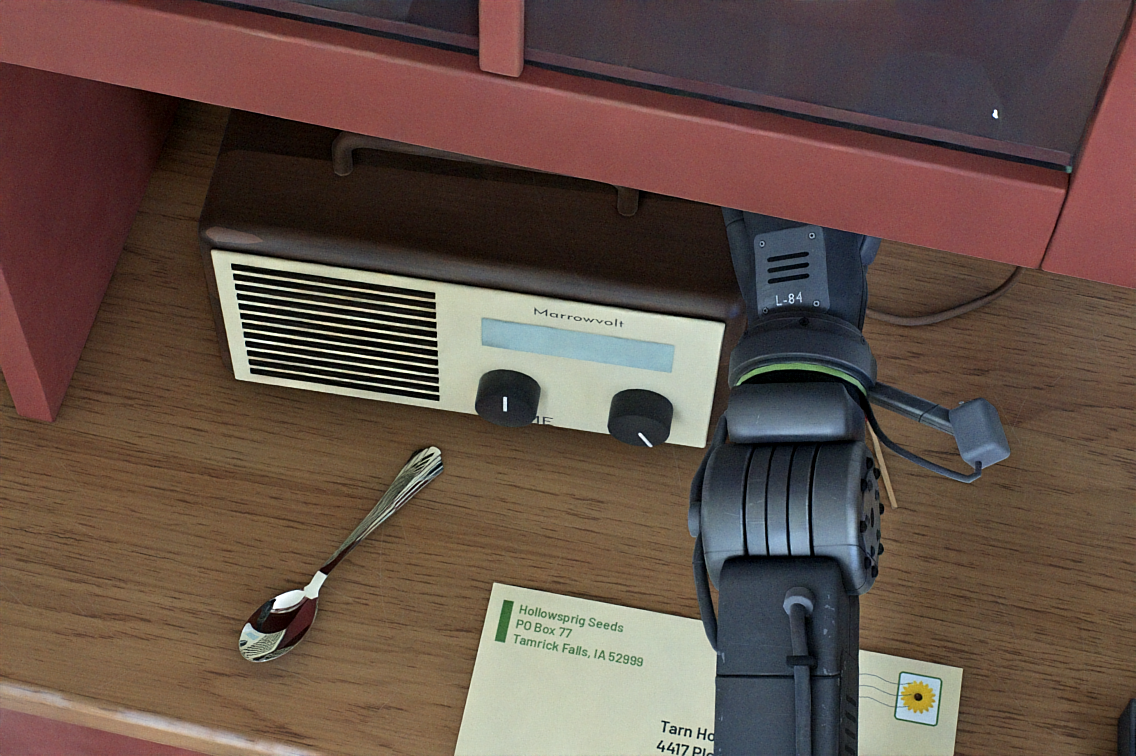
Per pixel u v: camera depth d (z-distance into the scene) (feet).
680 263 3.601
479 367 3.804
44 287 3.776
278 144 3.694
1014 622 3.843
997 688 3.780
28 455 3.945
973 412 3.251
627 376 3.757
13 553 3.849
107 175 3.986
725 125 2.740
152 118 4.180
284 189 3.649
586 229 3.628
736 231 3.441
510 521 3.909
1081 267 2.821
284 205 3.633
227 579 3.837
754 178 2.814
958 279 4.192
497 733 3.707
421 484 3.929
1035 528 3.935
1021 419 4.044
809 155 2.751
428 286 3.612
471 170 3.679
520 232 3.621
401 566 3.860
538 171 3.579
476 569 3.861
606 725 3.720
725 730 3.108
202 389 4.023
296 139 3.700
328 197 3.644
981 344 4.122
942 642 3.820
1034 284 4.191
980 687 3.780
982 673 3.793
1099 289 4.190
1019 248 2.816
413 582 3.845
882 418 4.036
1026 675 3.794
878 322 4.139
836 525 3.140
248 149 3.687
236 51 2.828
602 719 3.725
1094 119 2.593
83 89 3.764
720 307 3.576
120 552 3.856
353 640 3.788
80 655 3.759
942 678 3.781
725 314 3.582
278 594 3.826
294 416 4.001
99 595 3.815
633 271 3.590
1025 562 3.901
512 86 2.765
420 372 3.838
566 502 3.931
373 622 3.805
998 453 3.239
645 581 3.860
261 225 3.614
